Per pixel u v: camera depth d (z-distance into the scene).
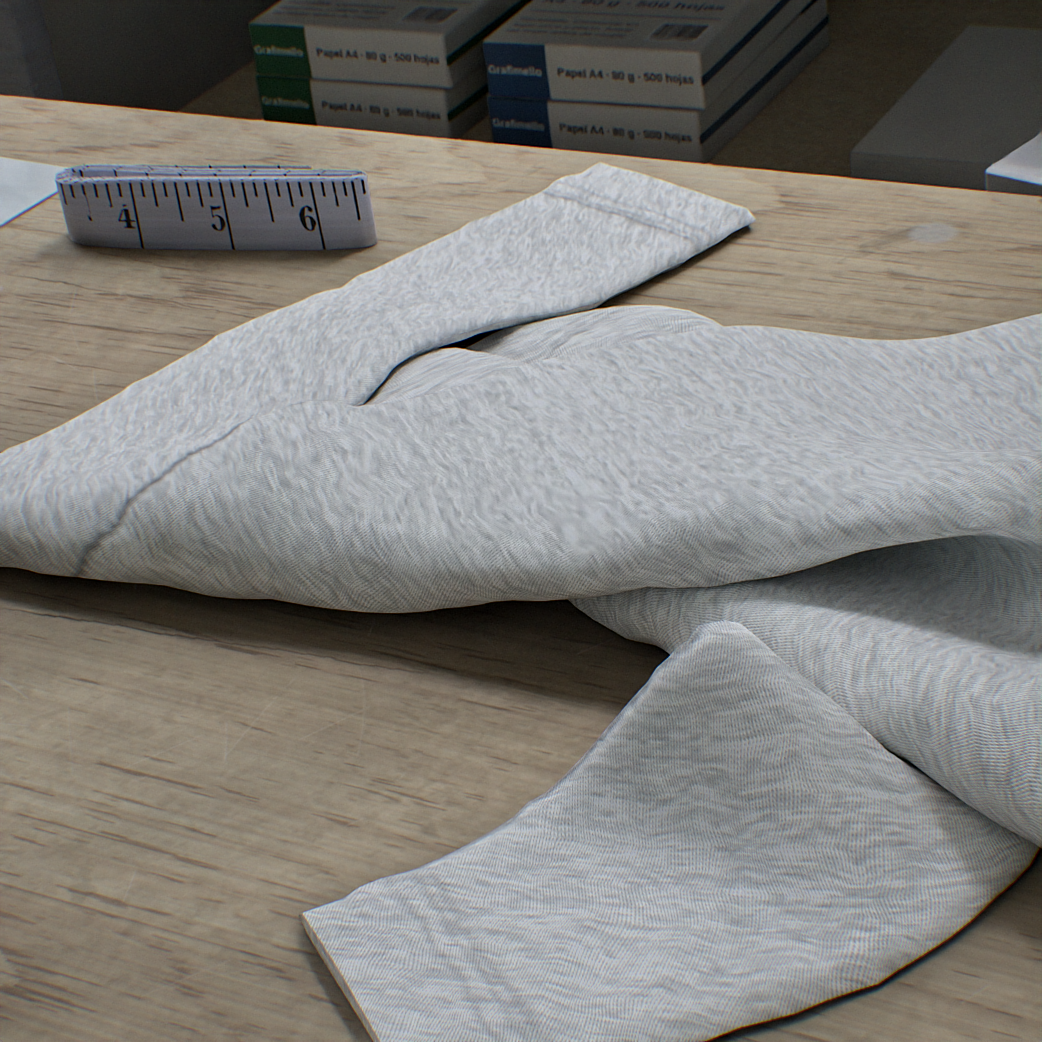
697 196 0.663
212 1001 0.423
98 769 0.484
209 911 0.444
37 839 0.468
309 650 0.511
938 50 2.409
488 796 0.462
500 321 0.596
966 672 0.428
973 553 0.473
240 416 0.571
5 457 0.571
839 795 0.420
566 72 2.253
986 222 0.641
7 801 0.479
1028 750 0.412
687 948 0.412
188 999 0.424
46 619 0.533
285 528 0.511
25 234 0.709
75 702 0.505
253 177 0.672
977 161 2.108
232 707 0.497
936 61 2.305
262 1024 0.417
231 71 2.742
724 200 0.672
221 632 0.520
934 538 0.451
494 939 0.420
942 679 0.428
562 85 2.262
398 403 0.539
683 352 0.549
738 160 2.245
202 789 0.475
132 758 0.486
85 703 0.504
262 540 0.512
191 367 0.602
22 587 0.545
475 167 0.711
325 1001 0.420
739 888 0.421
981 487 0.448
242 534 0.514
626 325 0.582
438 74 2.327
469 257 0.648
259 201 0.673
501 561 0.488
